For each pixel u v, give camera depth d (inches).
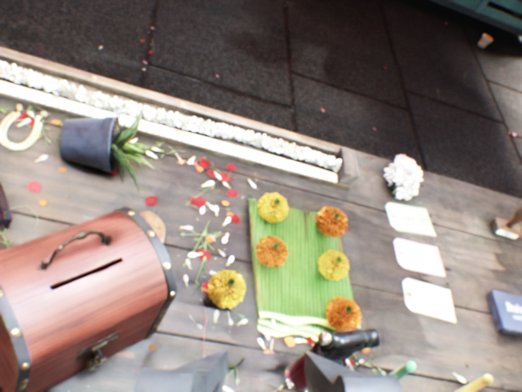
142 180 33.81
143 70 83.64
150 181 34.00
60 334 21.18
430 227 41.26
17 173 30.79
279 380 29.14
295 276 33.53
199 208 34.16
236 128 38.04
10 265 21.36
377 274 36.40
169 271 24.21
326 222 35.59
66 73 35.44
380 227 39.30
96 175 32.74
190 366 8.88
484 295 39.07
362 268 36.22
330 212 35.82
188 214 33.55
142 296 23.46
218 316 30.09
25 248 22.41
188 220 33.28
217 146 37.34
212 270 31.75
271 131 39.56
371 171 42.85
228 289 29.39
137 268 23.40
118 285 22.76
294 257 34.42
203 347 28.55
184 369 8.67
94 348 23.51
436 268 38.80
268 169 38.64
